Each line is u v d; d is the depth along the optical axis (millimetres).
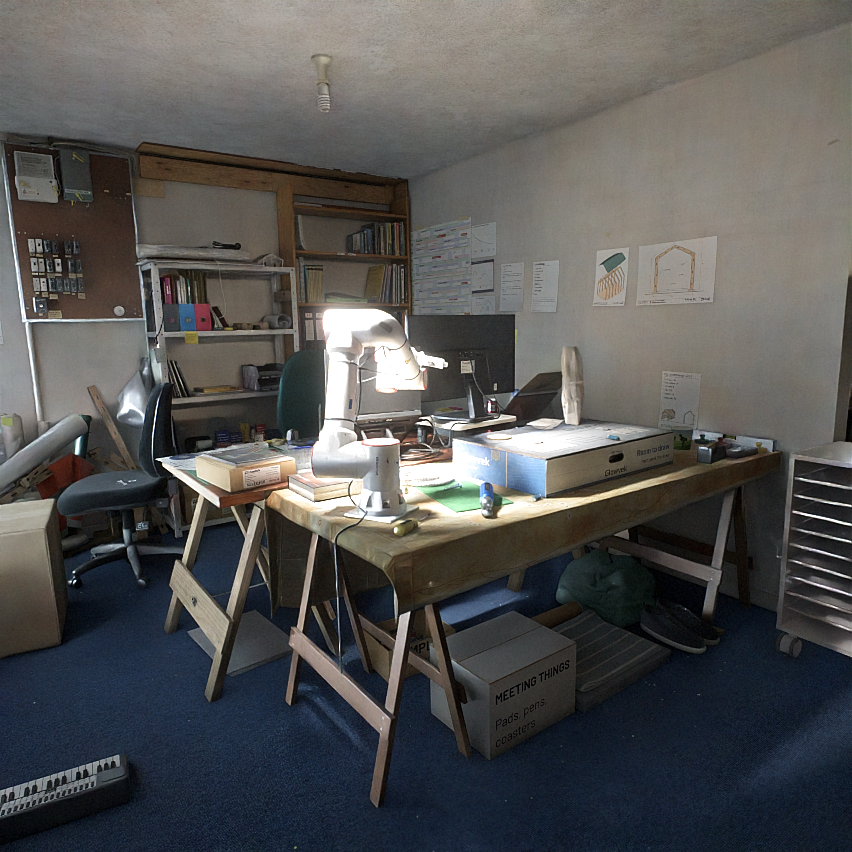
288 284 4384
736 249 2784
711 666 2385
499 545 1756
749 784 1781
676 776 1817
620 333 3337
